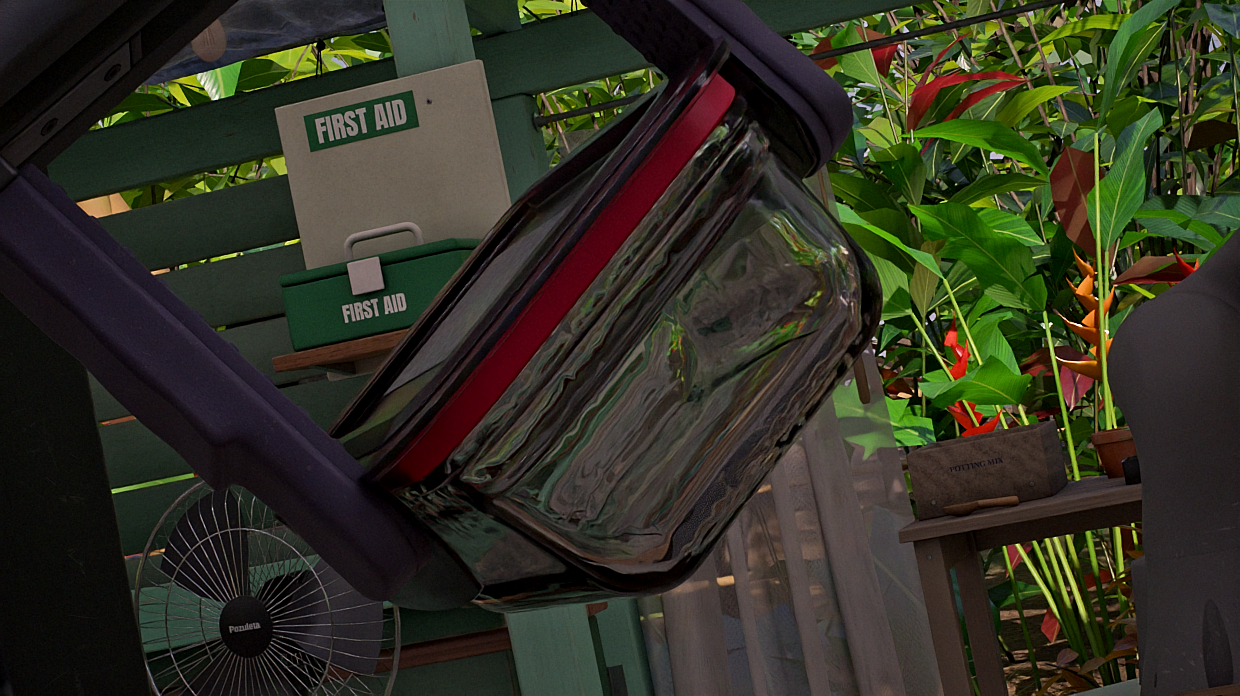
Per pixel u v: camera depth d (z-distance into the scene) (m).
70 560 1.162
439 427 0.444
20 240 0.462
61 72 0.487
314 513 0.455
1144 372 2.940
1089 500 4.880
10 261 0.463
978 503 5.011
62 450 1.170
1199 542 2.950
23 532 1.141
